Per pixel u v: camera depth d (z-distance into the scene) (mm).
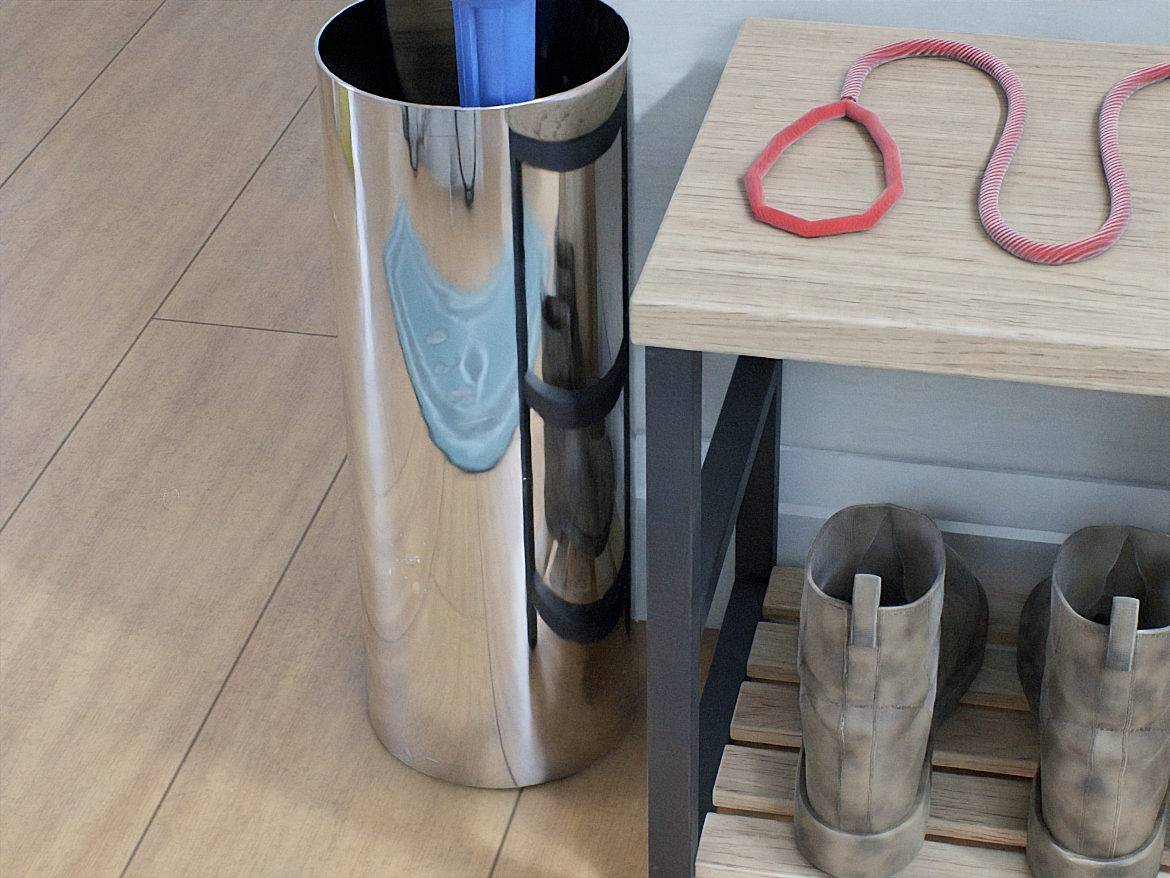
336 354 2069
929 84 1412
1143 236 1261
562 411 1471
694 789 1410
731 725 1539
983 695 1562
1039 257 1234
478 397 1451
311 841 1579
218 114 2449
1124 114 1376
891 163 1312
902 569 1441
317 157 2368
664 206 1602
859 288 1223
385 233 1410
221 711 1687
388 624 1578
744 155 1343
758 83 1417
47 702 1698
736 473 1475
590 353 1465
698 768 1418
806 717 1392
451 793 1614
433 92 1535
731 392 1549
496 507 1493
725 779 1496
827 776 1390
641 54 1548
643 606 1756
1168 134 1355
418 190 1384
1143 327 1187
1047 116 1375
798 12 1510
